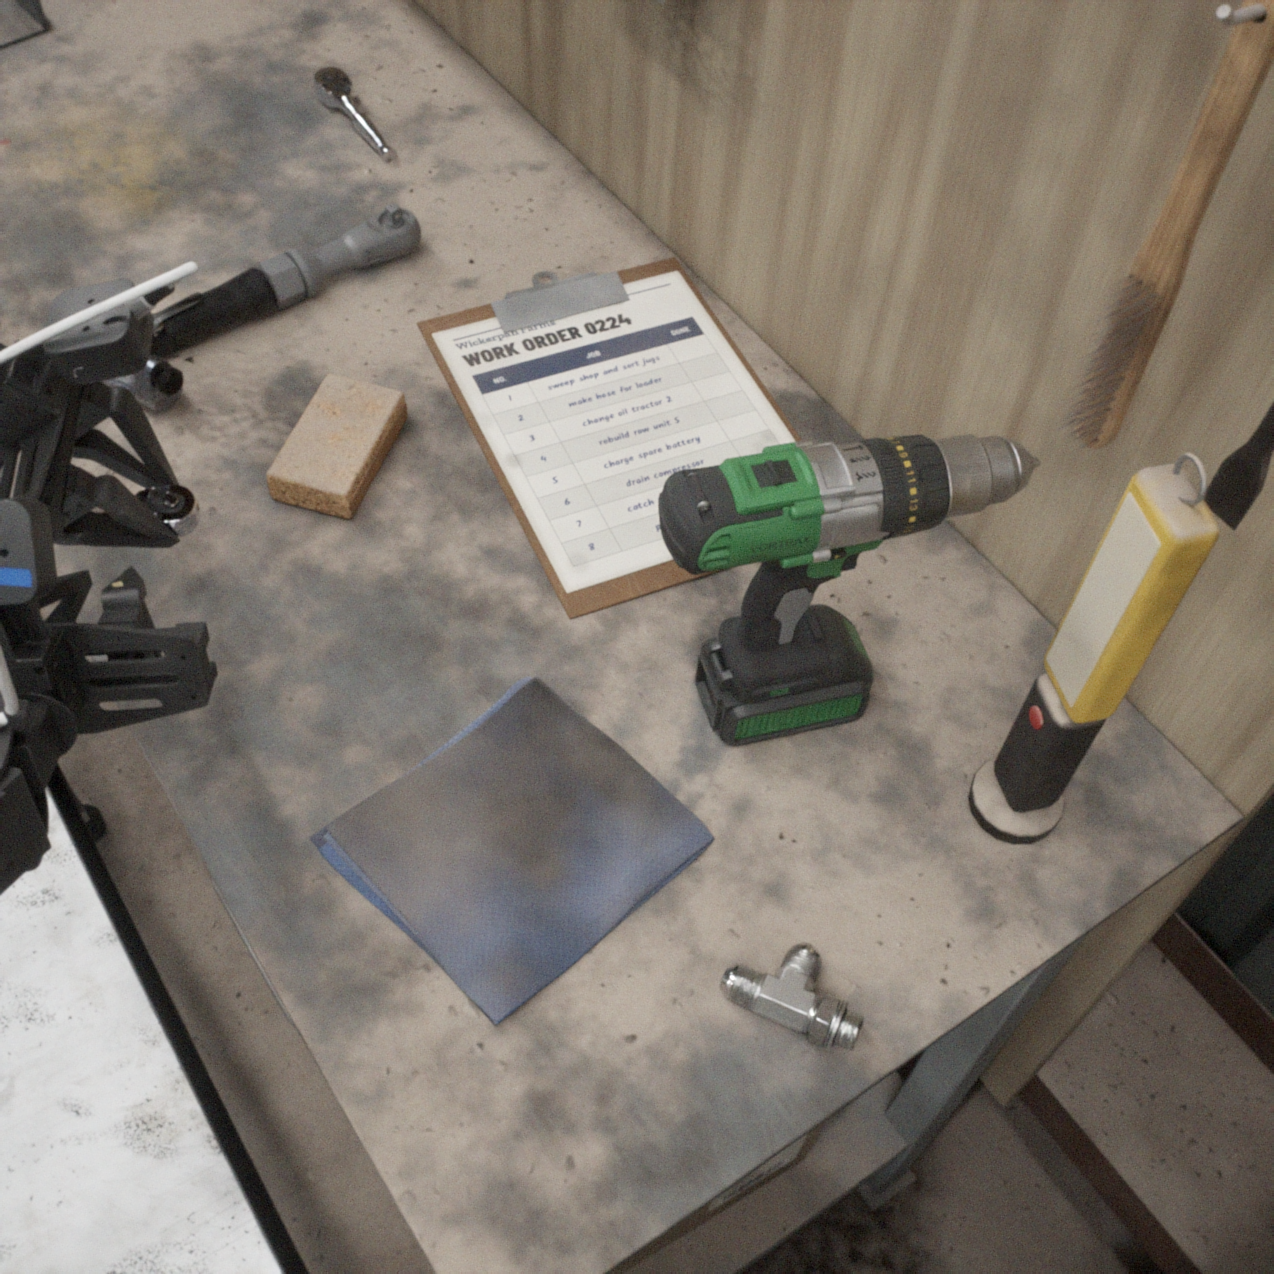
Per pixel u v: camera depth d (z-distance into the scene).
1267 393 0.752
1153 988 1.416
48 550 0.645
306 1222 1.582
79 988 0.935
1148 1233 1.309
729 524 0.745
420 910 0.834
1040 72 0.786
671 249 1.210
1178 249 0.711
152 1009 0.930
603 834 0.872
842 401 1.095
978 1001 0.828
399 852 0.857
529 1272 0.728
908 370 1.008
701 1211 1.361
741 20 0.990
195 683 0.707
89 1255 0.839
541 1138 0.768
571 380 1.102
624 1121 0.776
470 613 0.972
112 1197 0.859
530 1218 0.744
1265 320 0.733
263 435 1.057
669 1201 0.752
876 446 0.773
